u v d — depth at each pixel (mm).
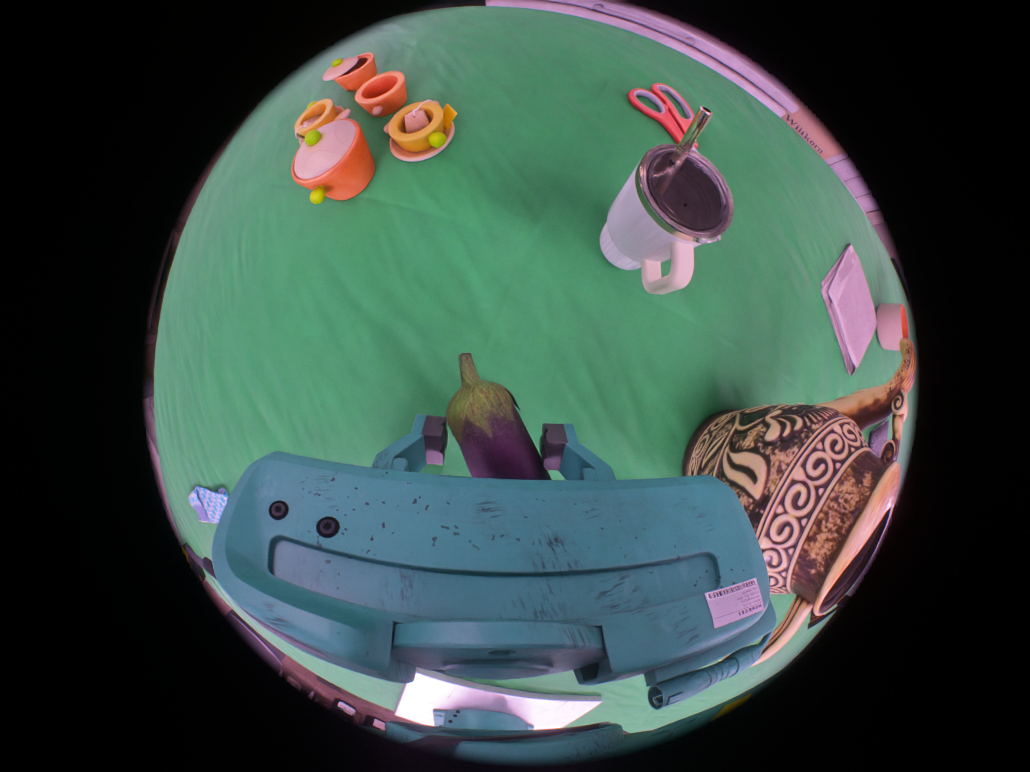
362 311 267
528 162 258
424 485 103
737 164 262
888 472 76
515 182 260
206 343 259
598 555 88
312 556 71
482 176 259
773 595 325
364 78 217
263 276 257
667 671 60
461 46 234
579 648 56
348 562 74
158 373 254
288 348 267
